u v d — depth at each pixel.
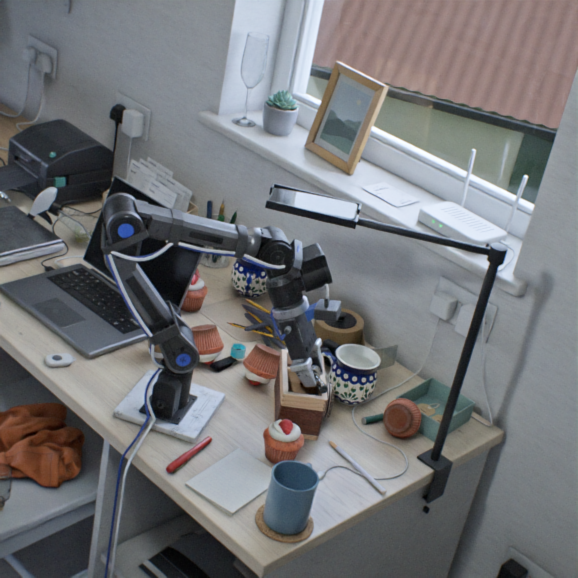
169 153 2.720
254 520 1.759
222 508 1.766
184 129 2.657
